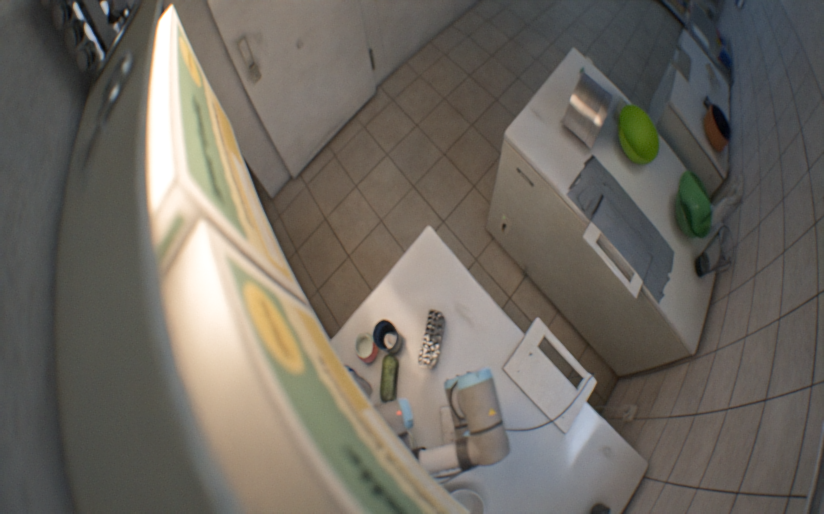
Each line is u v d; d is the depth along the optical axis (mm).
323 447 191
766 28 939
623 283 1034
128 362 66
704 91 1509
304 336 355
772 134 754
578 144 1288
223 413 154
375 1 2041
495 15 2945
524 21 2918
